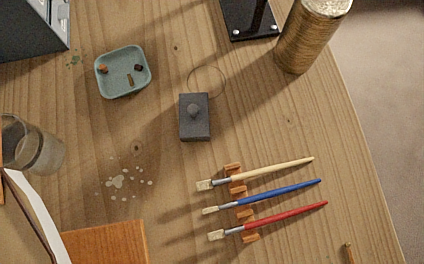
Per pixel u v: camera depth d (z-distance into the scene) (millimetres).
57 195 358
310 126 398
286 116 402
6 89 402
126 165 374
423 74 1468
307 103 409
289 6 463
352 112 407
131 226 322
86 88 406
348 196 370
